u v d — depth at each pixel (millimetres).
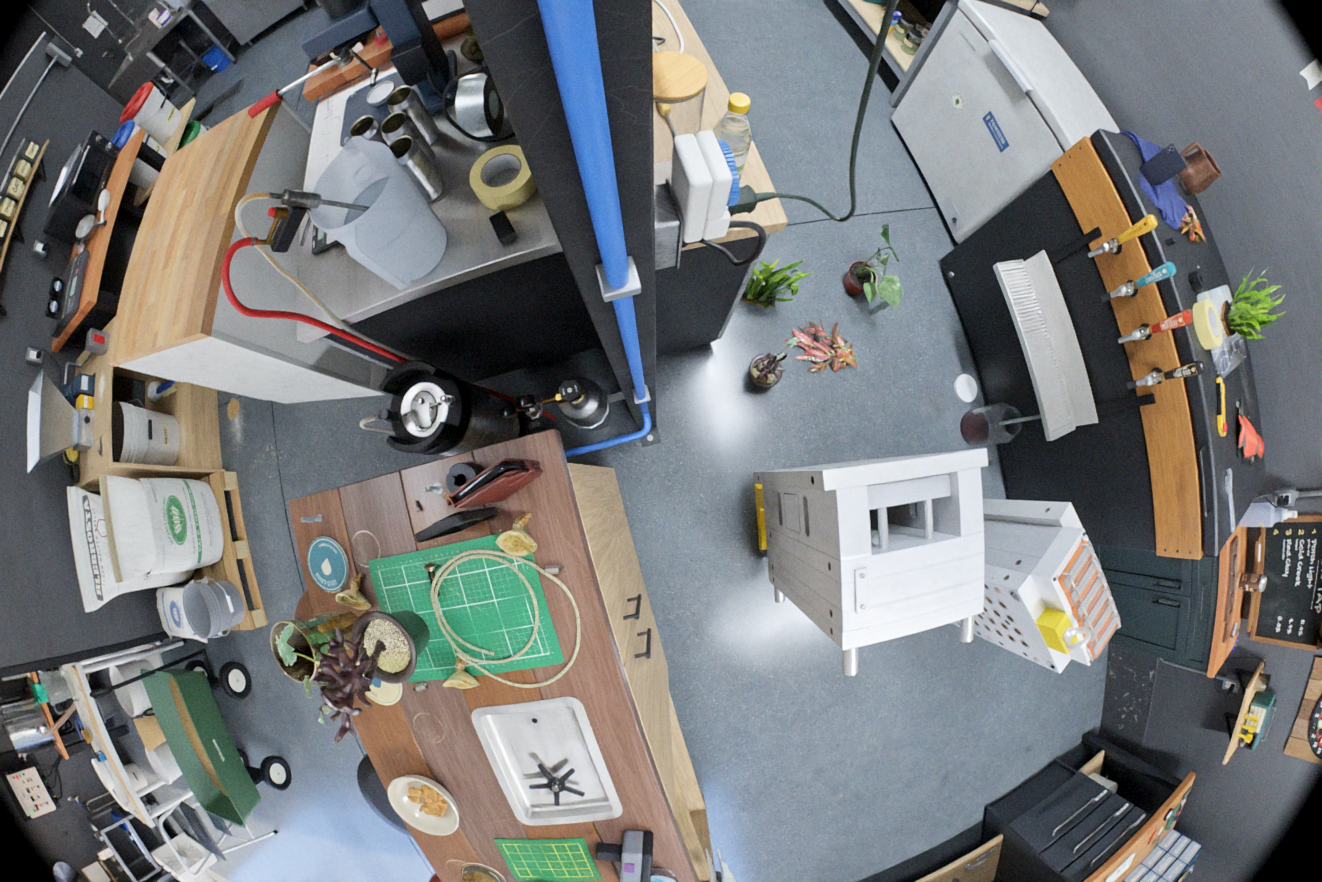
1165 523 746
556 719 661
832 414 1624
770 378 1553
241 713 1464
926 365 1643
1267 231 397
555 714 662
